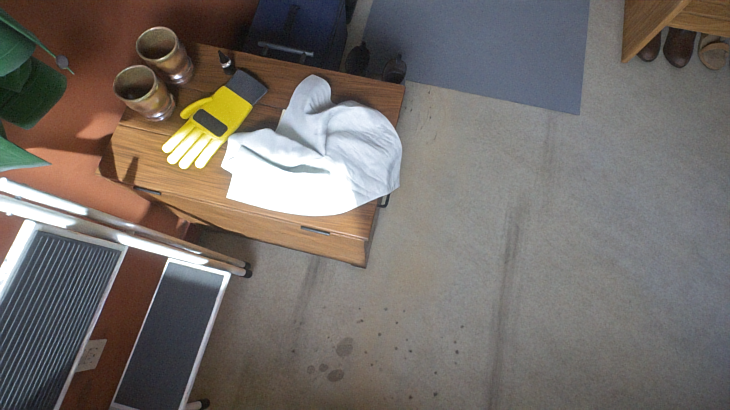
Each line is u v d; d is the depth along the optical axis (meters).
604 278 1.174
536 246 1.205
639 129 1.321
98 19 0.686
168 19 0.865
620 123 1.328
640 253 1.196
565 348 1.117
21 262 0.467
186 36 0.943
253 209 0.716
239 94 0.768
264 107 0.779
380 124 0.764
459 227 1.225
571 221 1.228
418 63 1.401
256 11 1.153
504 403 1.076
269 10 1.148
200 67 0.809
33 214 0.547
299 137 0.754
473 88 1.368
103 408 0.956
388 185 0.739
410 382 1.094
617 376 1.094
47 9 0.593
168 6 0.856
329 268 1.190
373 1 1.485
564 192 1.256
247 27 1.240
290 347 1.124
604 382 1.089
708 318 1.138
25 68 0.479
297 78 0.799
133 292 0.968
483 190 1.261
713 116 1.333
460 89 1.367
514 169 1.281
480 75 1.384
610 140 1.310
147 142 0.758
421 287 1.171
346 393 1.087
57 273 0.537
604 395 1.080
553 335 1.127
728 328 1.129
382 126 0.763
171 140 0.740
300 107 0.742
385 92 0.787
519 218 1.232
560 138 1.313
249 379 1.100
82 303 0.619
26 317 0.501
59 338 0.584
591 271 1.181
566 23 1.447
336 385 1.093
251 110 0.777
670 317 1.139
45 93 0.514
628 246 1.203
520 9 1.468
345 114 0.749
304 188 0.714
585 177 1.271
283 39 1.116
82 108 0.696
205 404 0.991
